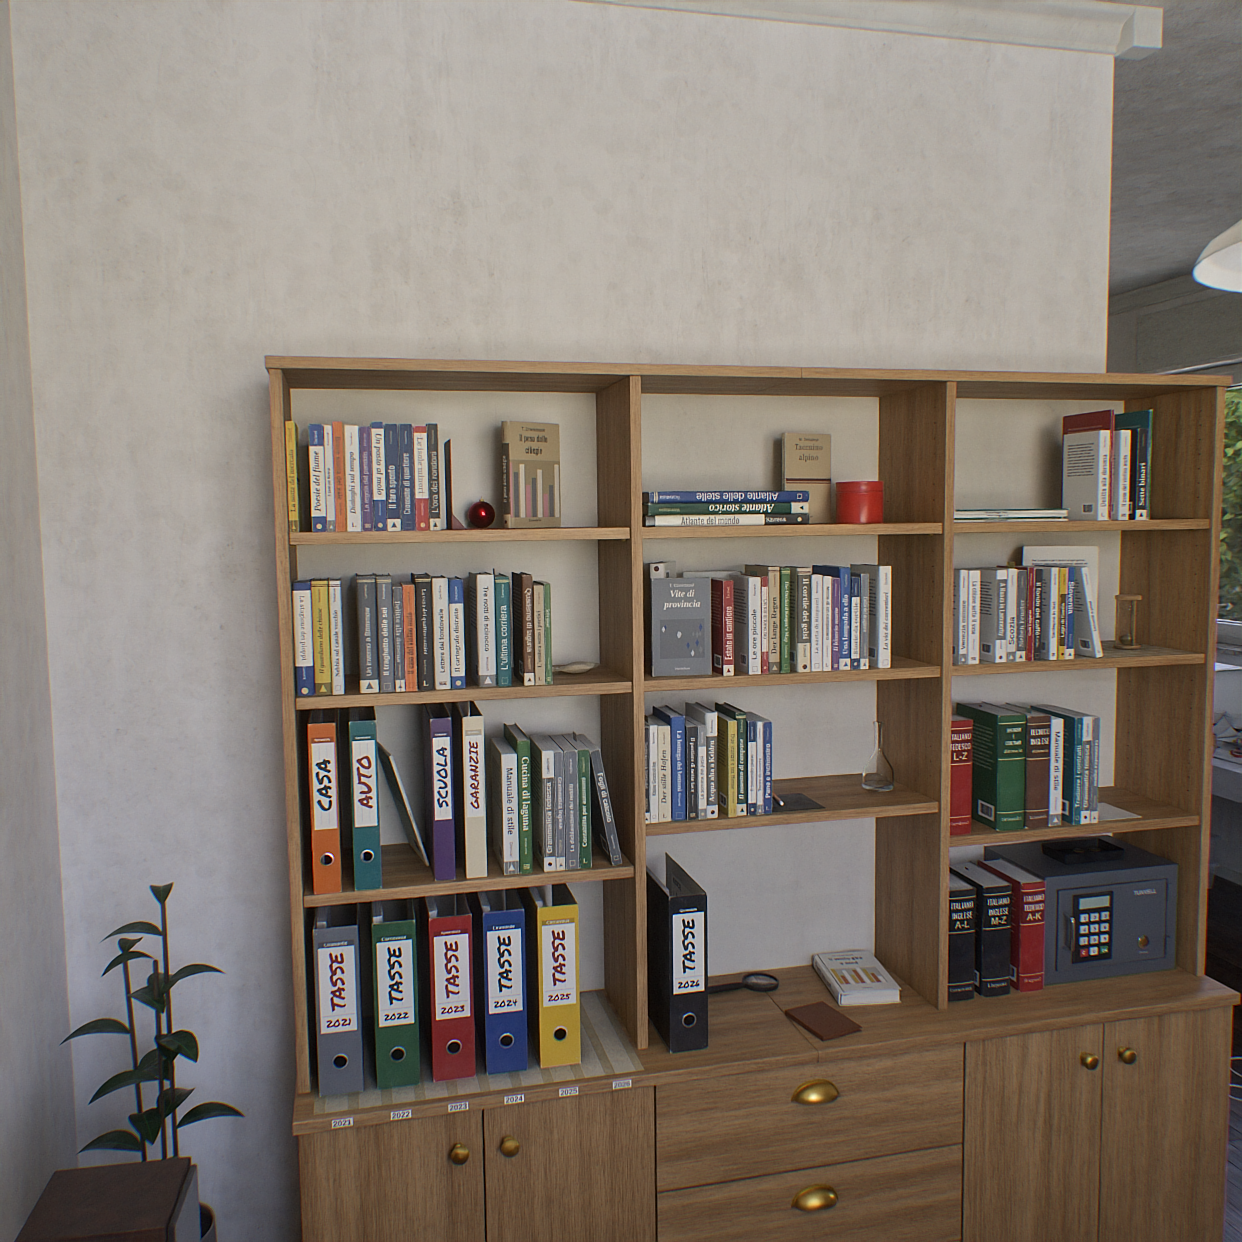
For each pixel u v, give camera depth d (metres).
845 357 2.561
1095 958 2.528
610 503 2.305
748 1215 2.226
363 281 2.292
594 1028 2.330
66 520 2.195
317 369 1.975
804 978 2.568
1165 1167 2.465
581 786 2.185
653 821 2.228
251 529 2.280
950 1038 2.290
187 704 2.279
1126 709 2.752
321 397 2.270
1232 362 5.495
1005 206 2.625
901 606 2.494
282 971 2.371
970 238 2.611
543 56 2.341
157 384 2.214
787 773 2.589
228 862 2.325
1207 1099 2.477
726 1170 2.206
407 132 2.288
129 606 2.237
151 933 2.099
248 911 2.343
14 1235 1.877
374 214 2.286
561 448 2.398
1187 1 2.572
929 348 2.609
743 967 2.604
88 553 2.210
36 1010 2.047
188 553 2.255
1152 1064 2.433
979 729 2.478
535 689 2.131
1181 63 2.929
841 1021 2.324
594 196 2.391
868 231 2.548
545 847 2.178
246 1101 2.375
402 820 2.347
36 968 2.056
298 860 2.043
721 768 2.298
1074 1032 2.377
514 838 2.164
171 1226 1.473
